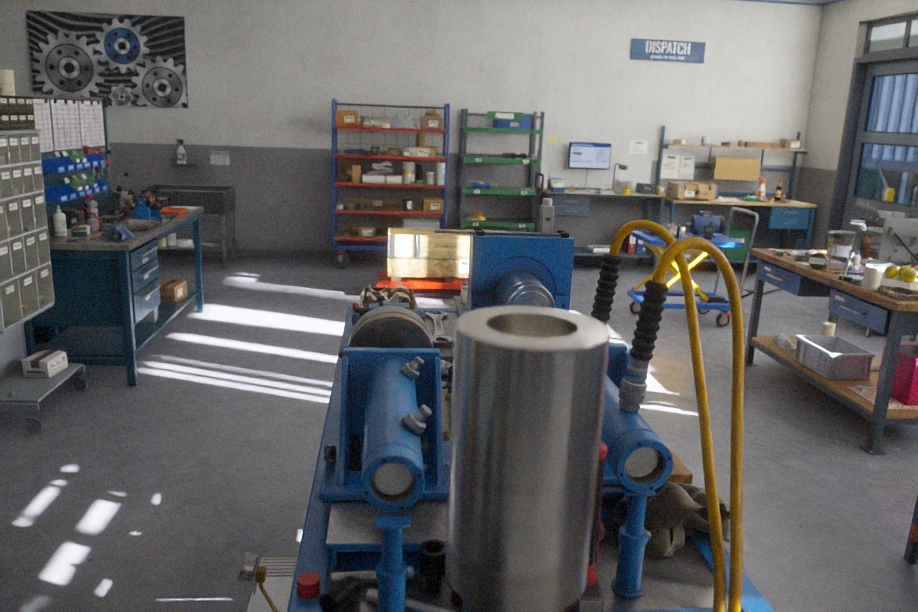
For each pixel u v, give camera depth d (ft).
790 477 12.100
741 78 28.445
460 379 2.565
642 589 4.075
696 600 4.026
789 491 11.627
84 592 8.541
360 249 26.703
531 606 2.610
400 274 22.855
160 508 10.422
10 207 12.303
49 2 25.568
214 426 13.199
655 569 4.297
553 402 2.423
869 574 9.486
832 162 27.405
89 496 10.654
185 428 13.065
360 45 26.883
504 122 26.773
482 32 27.158
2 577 8.735
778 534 10.371
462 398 2.564
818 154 28.312
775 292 25.912
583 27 27.439
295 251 28.526
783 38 28.208
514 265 7.503
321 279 25.141
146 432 12.837
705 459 4.194
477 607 2.775
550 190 27.475
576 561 2.654
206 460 11.910
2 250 12.066
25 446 12.111
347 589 3.831
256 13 26.288
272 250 28.435
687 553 4.471
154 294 16.044
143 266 15.317
